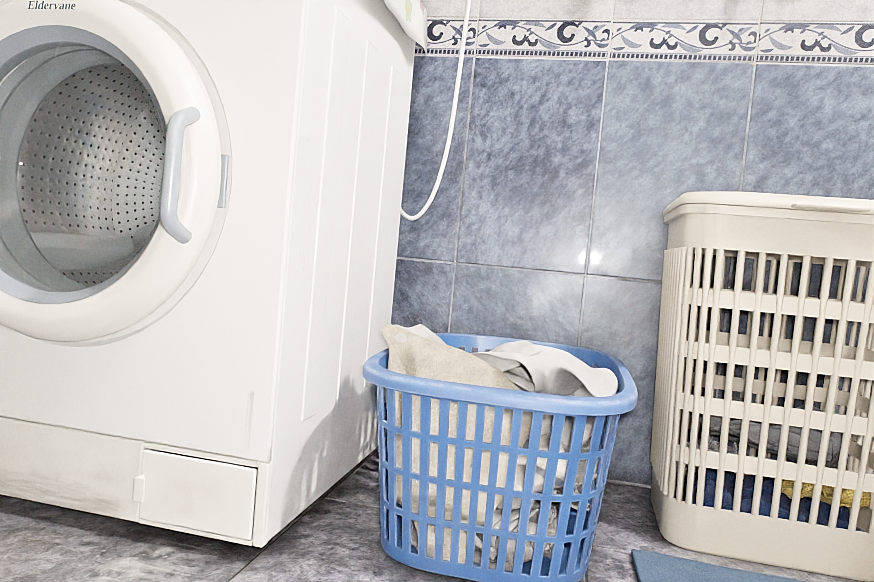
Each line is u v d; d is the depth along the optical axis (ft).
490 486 2.518
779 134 3.785
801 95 3.753
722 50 3.839
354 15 2.960
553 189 4.078
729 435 3.698
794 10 3.748
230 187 2.591
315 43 2.594
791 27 3.754
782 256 2.941
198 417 2.628
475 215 4.192
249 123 2.538
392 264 3.939
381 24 3.321
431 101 4.233
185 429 2.642
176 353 2.641
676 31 3.892
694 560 2.955
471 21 4.159
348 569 2.647
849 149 3.708
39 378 2.791
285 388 2.646
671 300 3.372
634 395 2.589
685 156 3.901
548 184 4.084
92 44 2.592
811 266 3.709
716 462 3.065
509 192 4.139
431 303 4.274
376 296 3.670
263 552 2.726
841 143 3.716
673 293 3.284
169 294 2.582
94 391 2.732
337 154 2.909
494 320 4.187
